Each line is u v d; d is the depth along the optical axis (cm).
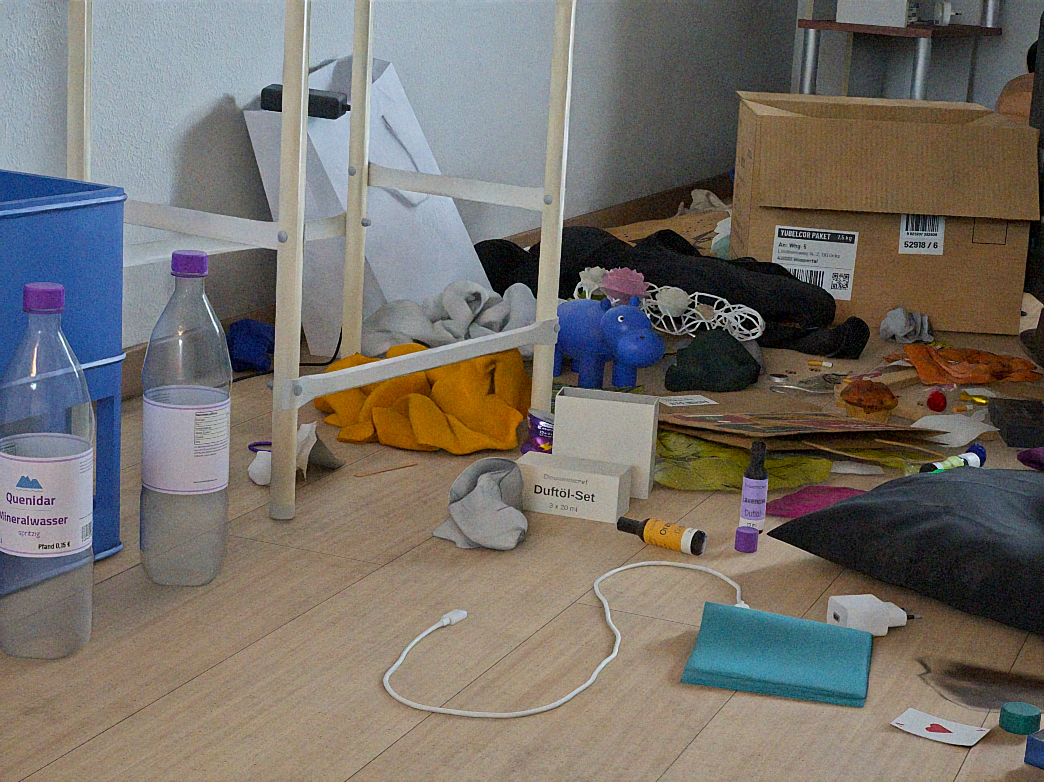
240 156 261.3
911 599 183.3
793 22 510.0
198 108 250.0
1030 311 341.0
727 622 167.5
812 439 233.3
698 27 436.4
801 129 308.2
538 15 349.8
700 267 295.6
